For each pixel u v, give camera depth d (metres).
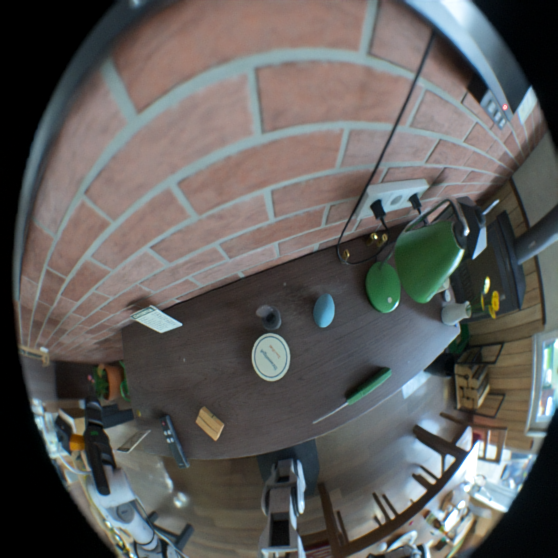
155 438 0.371
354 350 0.470
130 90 0.056
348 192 0.322
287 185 0.261
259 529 0.830
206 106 0.115
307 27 0.078
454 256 0.205
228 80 0.104
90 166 0.071
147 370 0.433
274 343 0.451
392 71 0.116
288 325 0.486
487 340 0.882
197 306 0.493
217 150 0.166
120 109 0.062
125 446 0.245
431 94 0.132
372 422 1.126
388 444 1.064
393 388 0.439
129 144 0.094
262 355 0.443
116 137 0.079
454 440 0.677
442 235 0.218
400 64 0.104
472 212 0.271
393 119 0.180
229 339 0.473
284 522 0.393
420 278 0.276
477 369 0.905
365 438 1.094
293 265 0.526
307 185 0.272
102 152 0.075
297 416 0.426
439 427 1.046
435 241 0.232
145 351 0.448
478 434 0.694
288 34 0.082
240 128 0.152
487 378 0.790
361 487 0.965
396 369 0.453
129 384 0.410
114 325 0.422
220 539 0.729
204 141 0.146
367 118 0.178
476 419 0.870
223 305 0.496
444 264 0.224
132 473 0.793
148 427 0.379
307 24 0.075
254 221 0.310
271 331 0.481
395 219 0.531
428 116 0.169
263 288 0.509
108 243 0.166
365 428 1.116
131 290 0.305
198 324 0.480
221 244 0.330
